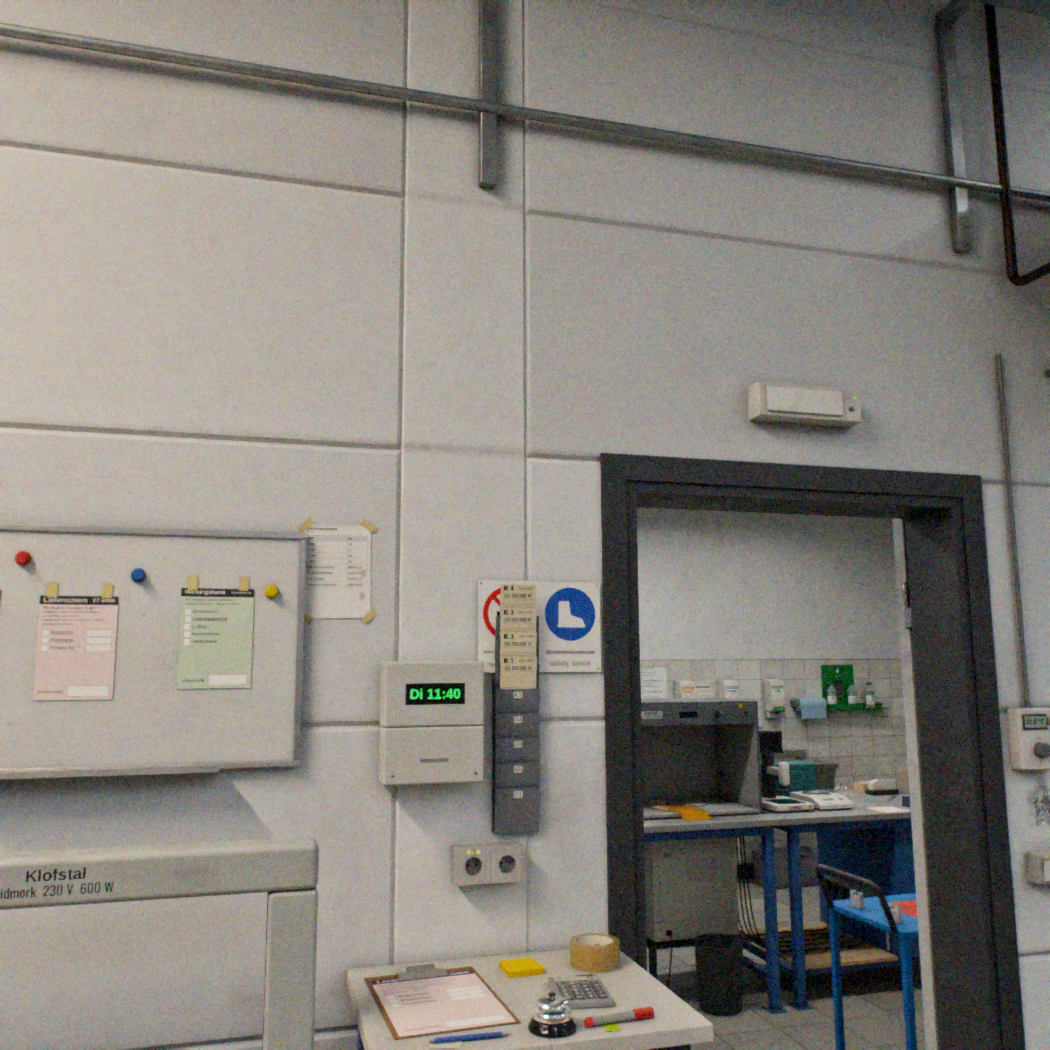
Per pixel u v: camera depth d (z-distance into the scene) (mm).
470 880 1999
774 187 2532
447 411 2190
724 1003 4324
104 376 1994
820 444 2454
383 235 2209
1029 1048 2366
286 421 2085
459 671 2029
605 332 2331
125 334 2018
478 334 2239
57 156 2033
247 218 2127
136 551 1944
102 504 1956
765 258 2491
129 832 1882
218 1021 1876
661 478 2306
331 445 2109
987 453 2598
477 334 2238
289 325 2118
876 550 7844
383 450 2140
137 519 1971
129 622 1921
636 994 1792
